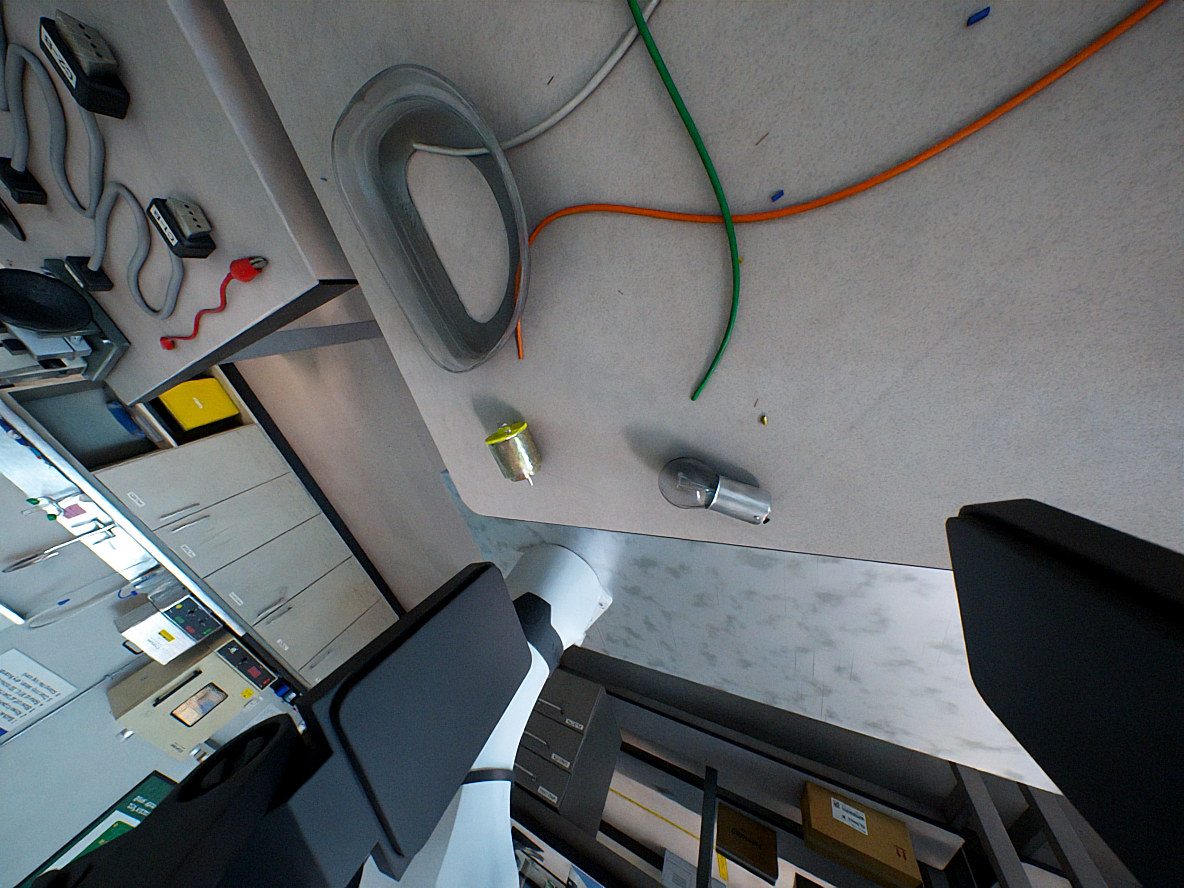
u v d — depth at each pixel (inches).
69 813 75.29
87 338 16.97
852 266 3.50
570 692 57.70
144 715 72.48
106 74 6.82
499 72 4.04
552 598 17.10
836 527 4.96
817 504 4.92
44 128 9.55
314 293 8.14
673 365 4.86
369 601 112.30
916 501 4.32
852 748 52.68
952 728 13.50
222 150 6.80
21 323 12.95
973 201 2.95
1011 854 33.05
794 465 4.79
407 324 6.89
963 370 3.52
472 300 5.87
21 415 59.16
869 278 3.49
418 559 95.45
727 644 17.13
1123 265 2.77
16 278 12.88
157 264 10.59
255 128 6.63
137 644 72.78
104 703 79.50
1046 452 3.54
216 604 79.43
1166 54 2.29
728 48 3.15
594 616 20.94
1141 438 3.20
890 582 11.64
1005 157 2.77
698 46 3.22
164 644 76.13
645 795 108.84
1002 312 3.20
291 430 90.32
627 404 5.51
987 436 3.69
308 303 8.91
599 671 79.14
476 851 9.94
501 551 22.84
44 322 13.39
